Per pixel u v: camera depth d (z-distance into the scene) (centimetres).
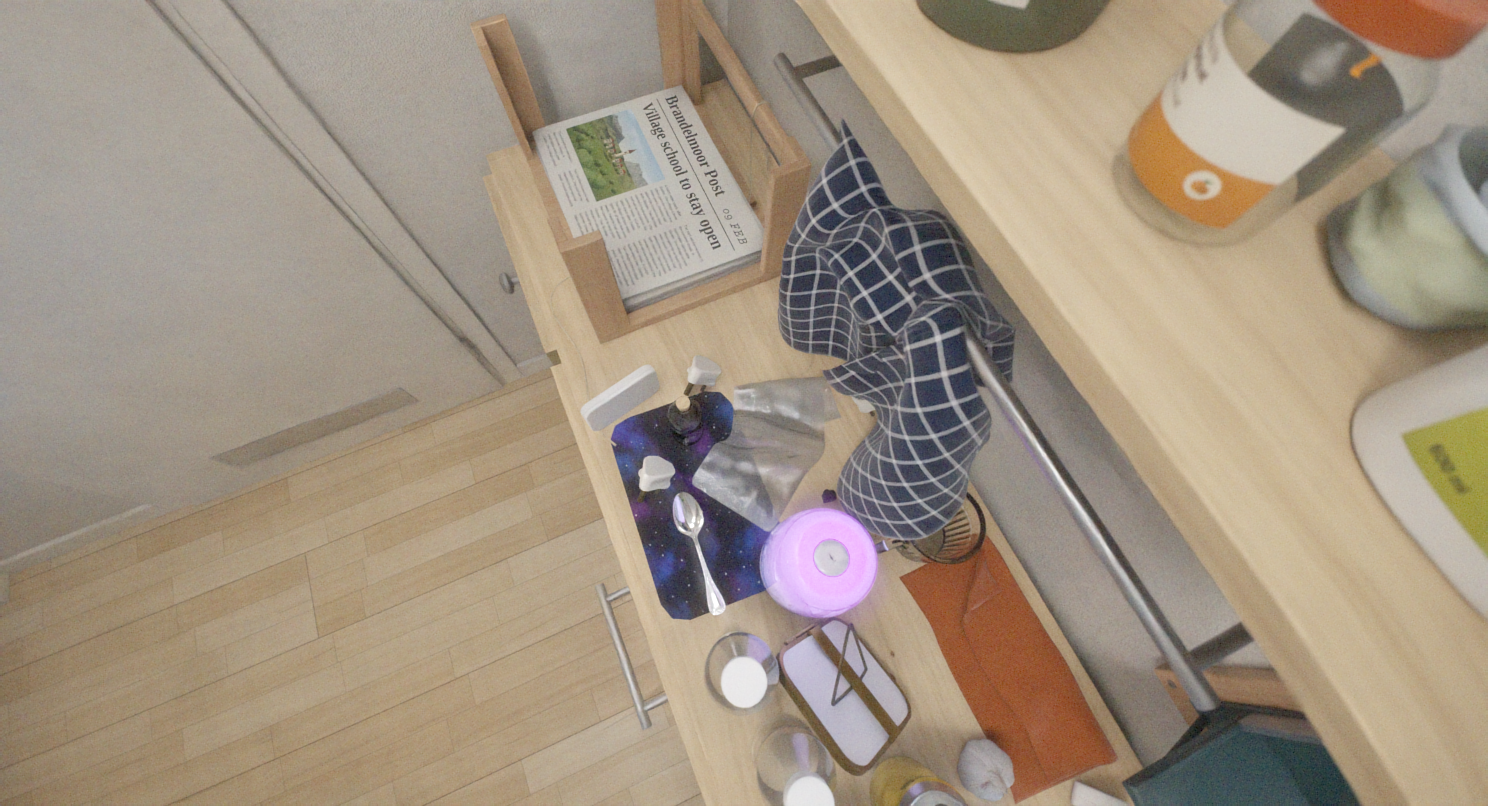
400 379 128.3
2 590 130.8
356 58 71.1
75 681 125.2
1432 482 17.2
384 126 80.0
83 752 120.0
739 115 89.8
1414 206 18.8
